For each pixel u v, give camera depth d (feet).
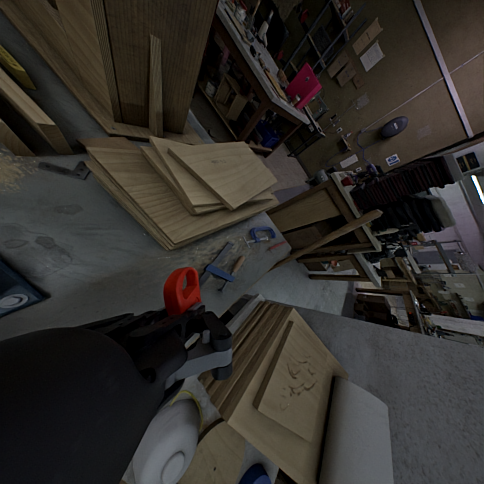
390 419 1.303
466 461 1.005
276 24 6.575
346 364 1.838
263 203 1.522
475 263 16.652
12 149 0.752
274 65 5.694
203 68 5.381
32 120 0.719
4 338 0.598
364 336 2.062
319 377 1.162
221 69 8.720
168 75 0.988
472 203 14.117
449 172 2.783
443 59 6.077
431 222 3.363
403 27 6.212
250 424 0.788
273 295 5.070
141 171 0.845
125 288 0.880
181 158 0.822
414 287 13.327
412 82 6.833
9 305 0.595
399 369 1.586
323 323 2.559
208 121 6.152
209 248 1.326
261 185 1.260
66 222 0.820
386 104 7.636
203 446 0.930
